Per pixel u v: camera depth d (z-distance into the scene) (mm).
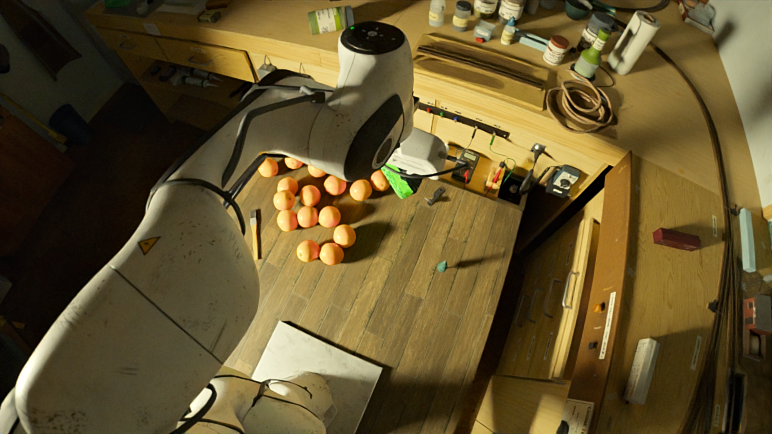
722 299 673
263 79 339
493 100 962
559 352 915
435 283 930
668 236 720
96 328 137
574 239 1147
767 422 530
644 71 1064
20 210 1688
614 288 724
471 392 1515
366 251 969
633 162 865
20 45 1536
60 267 1719
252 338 849
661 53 1126
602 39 866
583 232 1098
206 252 190
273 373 798
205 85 1703
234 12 1176
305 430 439
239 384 463
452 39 1077
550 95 969
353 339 858
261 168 1025
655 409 574
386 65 314
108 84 2358
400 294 915
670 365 615
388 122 336
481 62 1001
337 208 1028
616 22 1170
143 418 140
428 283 929
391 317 887
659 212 793
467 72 983
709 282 702
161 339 154
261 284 918
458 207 1035
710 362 605
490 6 1088
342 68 317
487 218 1020
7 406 150
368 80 315
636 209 796
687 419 554
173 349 158
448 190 1061
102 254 1776
